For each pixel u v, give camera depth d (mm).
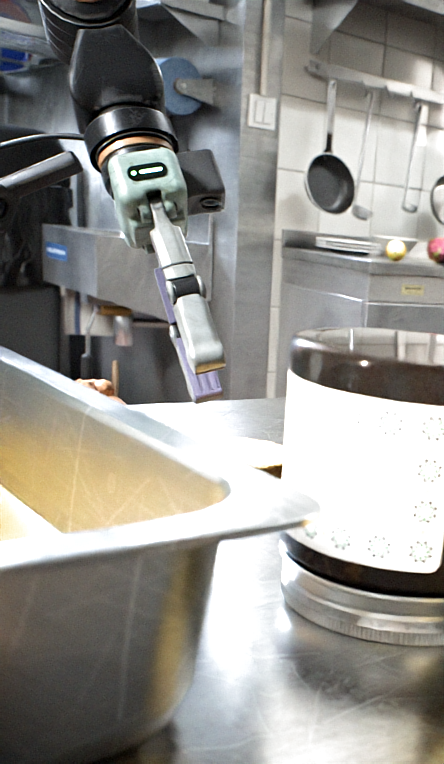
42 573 173
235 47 2481
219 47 2542
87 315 2970
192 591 204
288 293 2720
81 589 181
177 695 215
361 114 2759
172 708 216
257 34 2464
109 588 185
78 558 164
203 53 2610
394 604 283
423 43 2831
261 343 2765
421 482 269
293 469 290
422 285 2556
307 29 2558
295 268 2675
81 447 280
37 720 186
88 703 193
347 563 281
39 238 2929
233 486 214
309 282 2631
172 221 454
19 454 318
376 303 2467
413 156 2810
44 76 3505
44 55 3180
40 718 186
